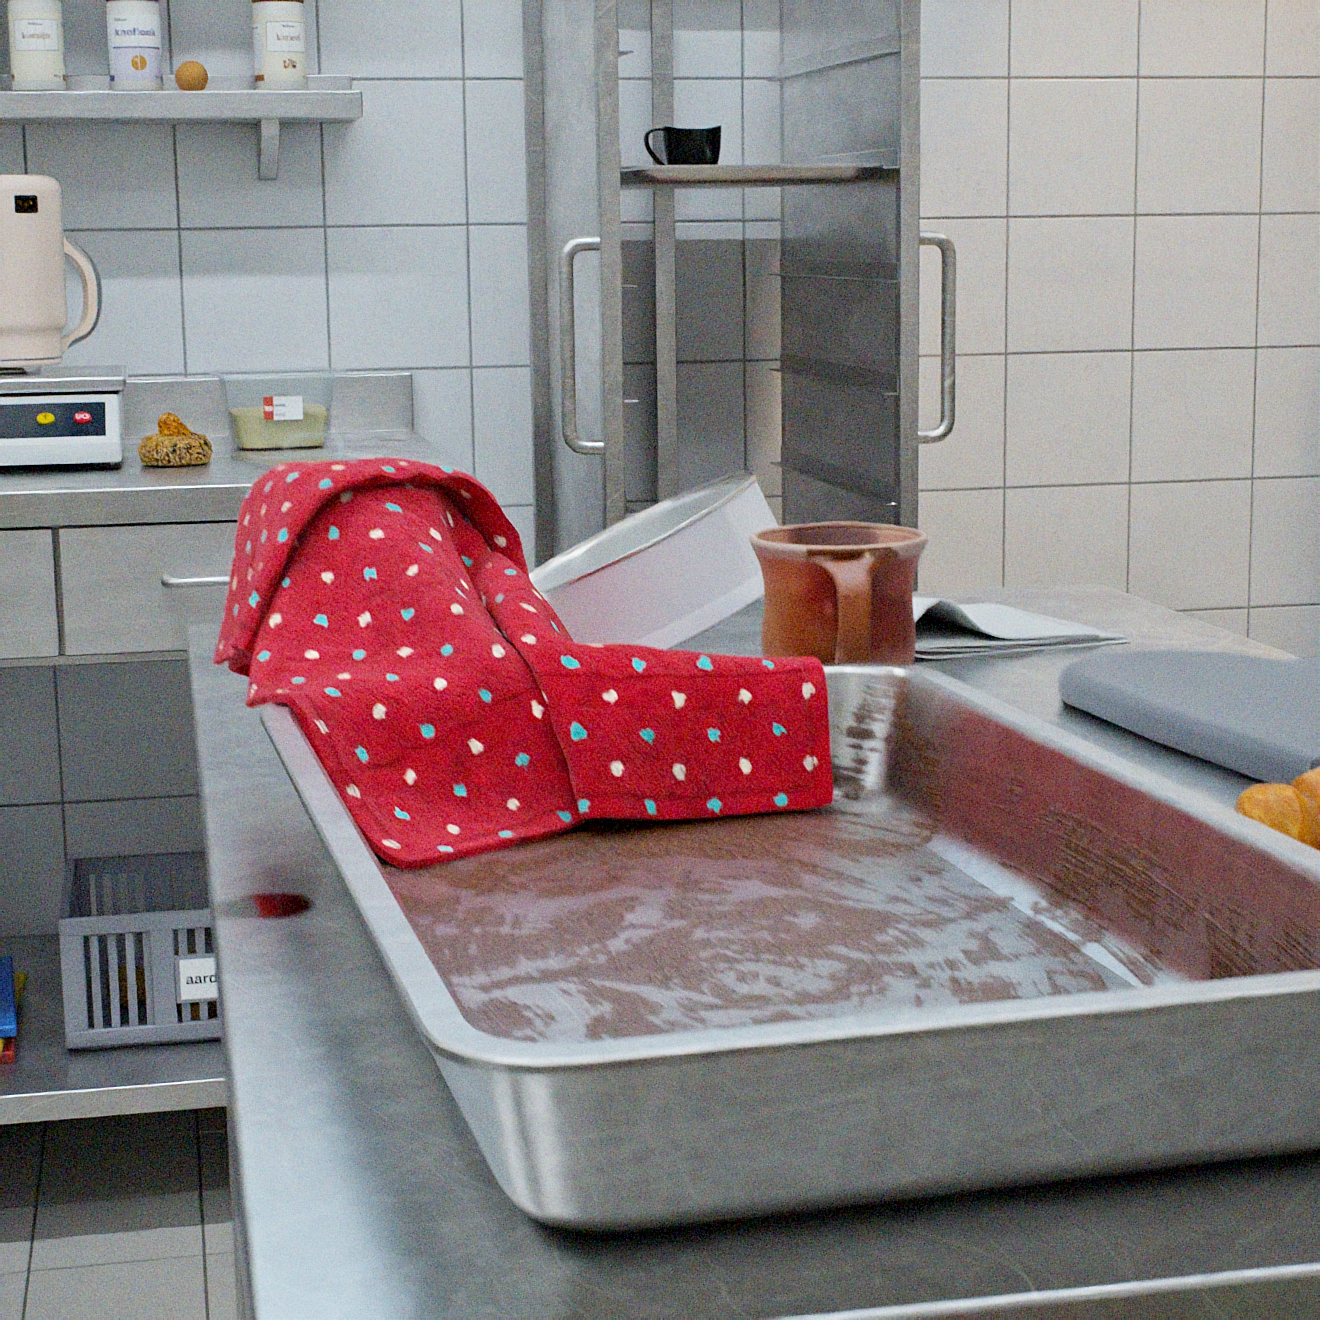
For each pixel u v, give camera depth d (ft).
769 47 11.399
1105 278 11.922
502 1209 2.298
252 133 10.997
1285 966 2.682
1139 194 11.884
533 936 3.172
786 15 11.121
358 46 11.025
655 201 11.244
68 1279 9.149
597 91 9.269
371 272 11.207
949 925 3.196
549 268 11.071
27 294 9.772
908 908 3.278
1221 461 12.206
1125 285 11.948
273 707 3.631
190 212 11.001
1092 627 5.467
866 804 3.839
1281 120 11.965
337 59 11.016
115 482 9.082
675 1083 2.161
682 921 3.231
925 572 11.992
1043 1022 2.183
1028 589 6.123
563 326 9.401
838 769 3.885
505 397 11.430
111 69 10.520
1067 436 12.020
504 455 11.475
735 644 5.380
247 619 3.933
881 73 9.735
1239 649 5.229
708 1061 2.162
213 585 8.917
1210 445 12.179
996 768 3.481
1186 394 12.108
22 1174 10.179
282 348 11.186
